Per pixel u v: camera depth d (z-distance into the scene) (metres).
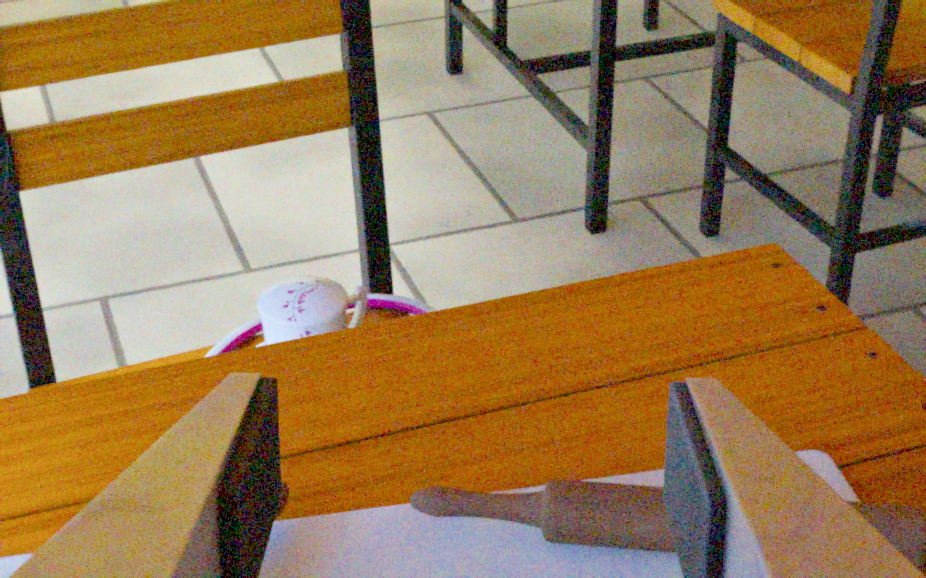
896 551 0.133
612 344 1.066
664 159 2.899
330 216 2.722
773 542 0.134
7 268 1.444
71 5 3.665
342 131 3.029
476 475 0.941
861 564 0.130
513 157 2.916
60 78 1.400
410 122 3.060
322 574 0.861
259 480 0.165
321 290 1.430
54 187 2.837
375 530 0.894
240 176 2.865
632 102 3.127
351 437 0.977
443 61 3.330
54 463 0.958
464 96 3.166
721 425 0.163
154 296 2.494
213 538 0.148
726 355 1.052
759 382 1.023
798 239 2.624
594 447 0.964
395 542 0.884
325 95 1.514
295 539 0.888
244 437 0.163
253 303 2.470
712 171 2.562
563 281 2.515
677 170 2.858
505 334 1.079
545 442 0.969
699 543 0.154
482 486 0.932
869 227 2.657
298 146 2.973
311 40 3.447
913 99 2.151
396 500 0.921
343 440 0.975
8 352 2.357
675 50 2.971
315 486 0.934
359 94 1.520
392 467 0.949
